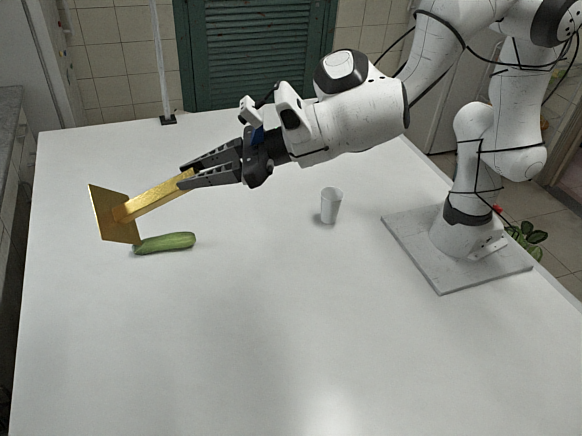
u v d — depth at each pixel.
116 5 2.449
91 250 1.176
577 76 2.677
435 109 3.001
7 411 1.193
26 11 1.806
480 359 0.987
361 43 3.123
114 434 0.825
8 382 1.238
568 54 2.706
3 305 1.311
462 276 1.152
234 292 1.094
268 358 0.962
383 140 0.631
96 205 0.702
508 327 1.057
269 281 1.127
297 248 1.222
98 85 2.691
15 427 0.826
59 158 1.486
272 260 1.183
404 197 1.423
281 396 0.898
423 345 1.007
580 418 0.896
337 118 0.615
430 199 1.422
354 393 0.911
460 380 0.946
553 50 0.848
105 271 1.124
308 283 1.129
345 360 0.968
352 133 0.614
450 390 0.927
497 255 1.218
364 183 1.469
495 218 1.202
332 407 0.886
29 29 1.841
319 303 1.082
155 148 1.563
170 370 0.929
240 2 2.684
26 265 1.125
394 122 0.607
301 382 0.923
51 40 1.925
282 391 0.906
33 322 0.999
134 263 1.149
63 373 0.911
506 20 0.782
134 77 2.734
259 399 0.891
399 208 1.379
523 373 0.966
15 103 1.811
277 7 2.779
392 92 0.604
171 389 0.897
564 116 2.806
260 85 3.087
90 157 1.500
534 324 1.068
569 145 2.859
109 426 0.836
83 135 1.603
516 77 0.891
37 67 1.942
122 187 1.386
